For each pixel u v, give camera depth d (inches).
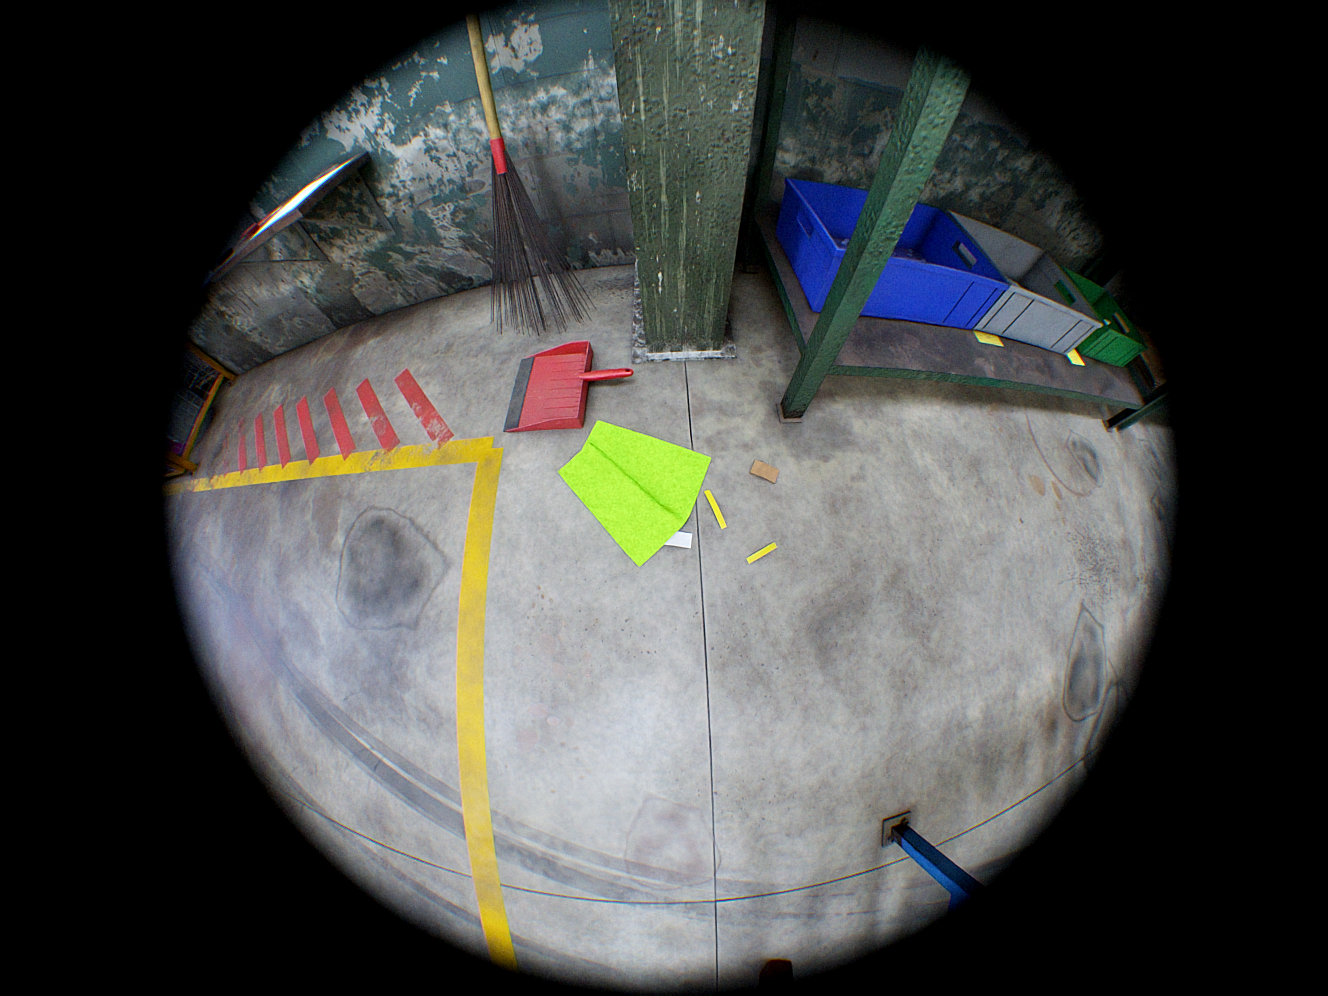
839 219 27.40
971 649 22.09
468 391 33.06
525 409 31.59
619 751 20.87
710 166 16.31
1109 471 27.75
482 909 14.37
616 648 23.79
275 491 29.41
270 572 25.39
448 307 39.09
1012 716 19.16
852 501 27.57
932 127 7.54
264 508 28.53
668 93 12.02
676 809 19.05
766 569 25.73
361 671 22.27
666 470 28.90
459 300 39.47
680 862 17.23
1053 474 27.90
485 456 29.99
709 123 13.70
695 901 15.68
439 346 36.14
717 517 27.21
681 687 22.65
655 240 21.49
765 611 24.54
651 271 24.11
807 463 28.98
